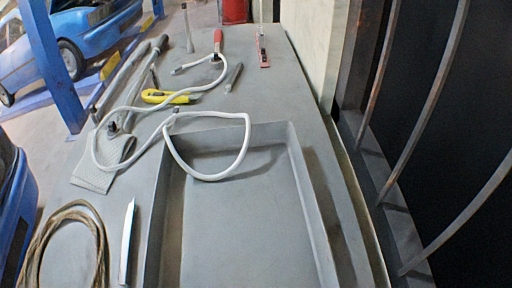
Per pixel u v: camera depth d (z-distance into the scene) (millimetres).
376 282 246
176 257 237
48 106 2144
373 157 344
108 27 2036
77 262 213
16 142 1652
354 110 429
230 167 312
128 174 325
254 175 319
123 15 2242
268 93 462
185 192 300
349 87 397
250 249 246
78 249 227
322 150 352
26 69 1799
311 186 261
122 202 289
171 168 326
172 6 4750
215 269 229
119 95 492
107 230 255
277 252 242
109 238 247
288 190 300
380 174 319
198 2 4371
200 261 235
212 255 241
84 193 294
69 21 1697
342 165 393
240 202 290
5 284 397
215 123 403
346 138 411
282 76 508
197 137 336
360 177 356
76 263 212
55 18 1614
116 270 218
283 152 347
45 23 1050
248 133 319
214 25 3340
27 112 2132
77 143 378
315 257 235
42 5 968
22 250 612
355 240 247
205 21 3536
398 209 273
